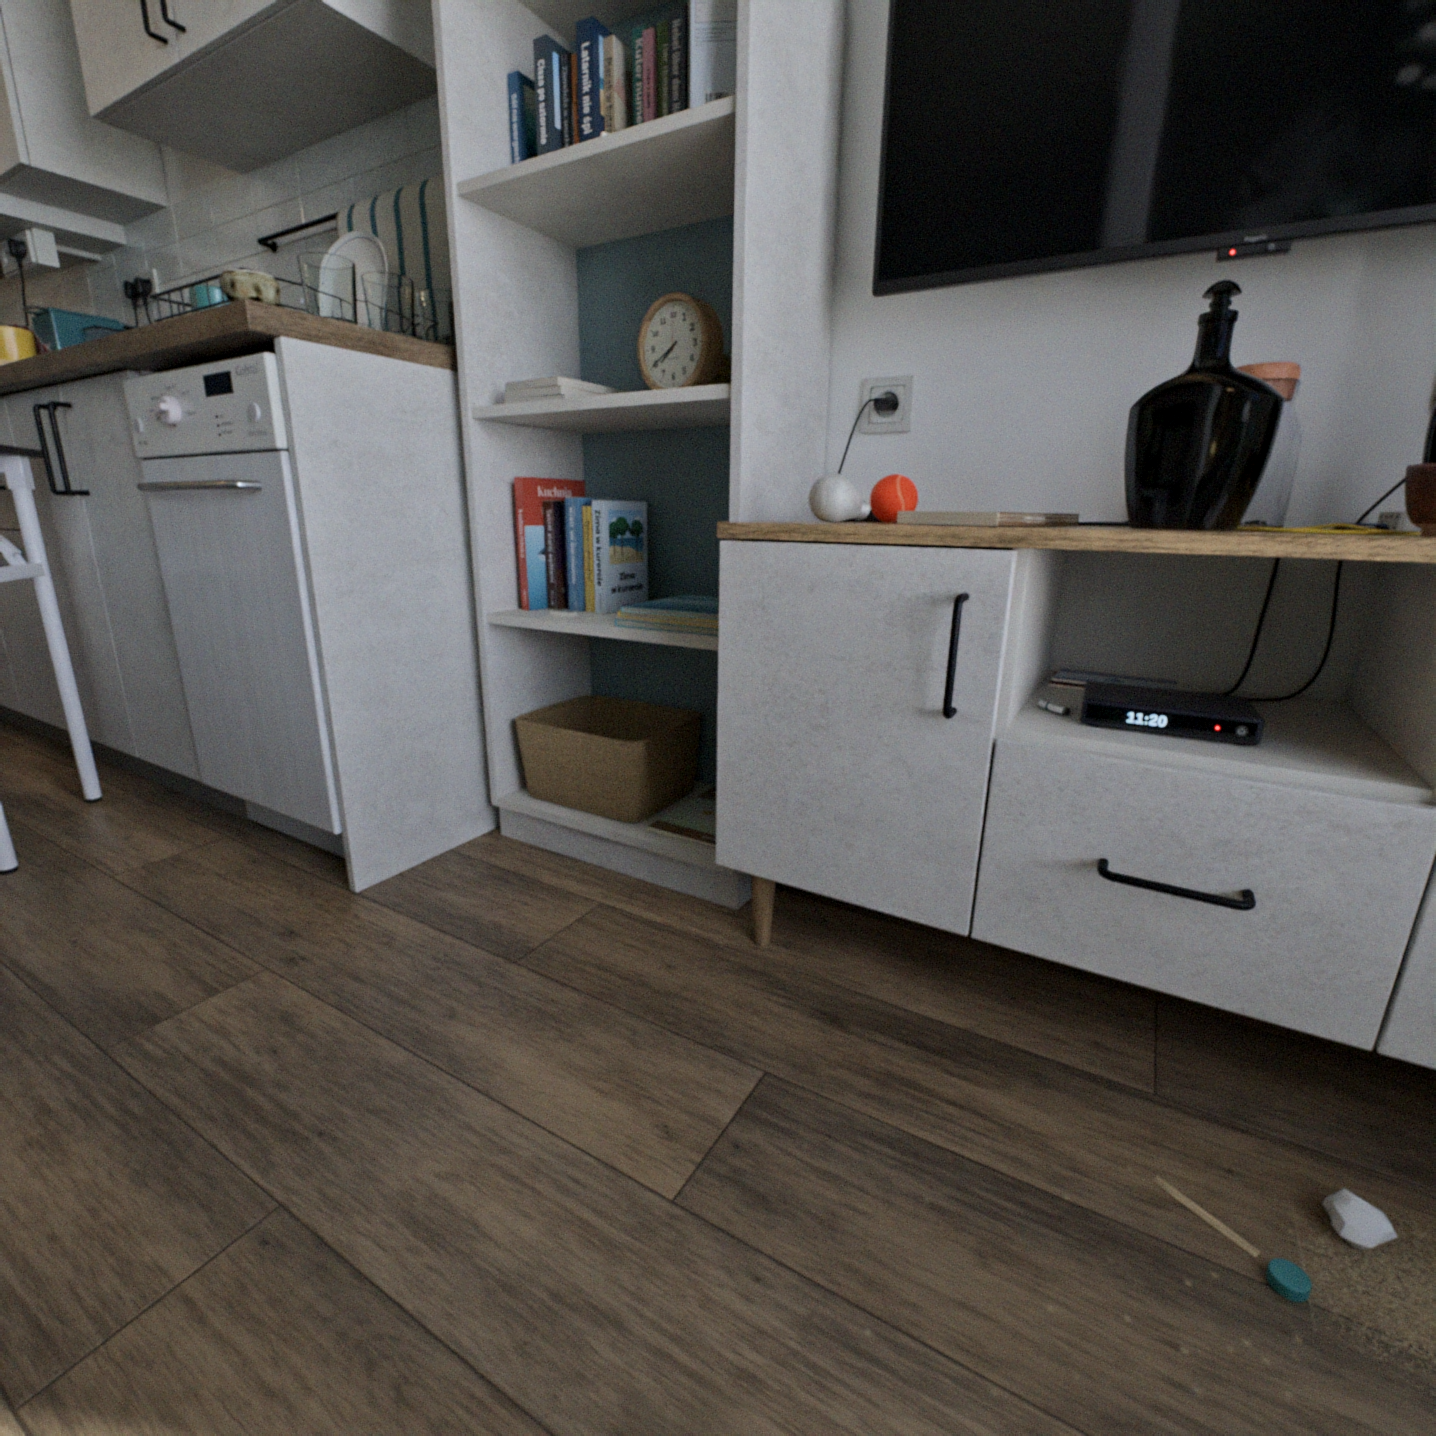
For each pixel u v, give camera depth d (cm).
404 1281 61.3
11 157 176.7
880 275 101.3
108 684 157.3
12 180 184.6
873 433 118.1
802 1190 70.2
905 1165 73.0
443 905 120.3
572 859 136.8
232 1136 75.2
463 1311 59.0
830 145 107.3
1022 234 91.6
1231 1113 79.6
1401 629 78.7
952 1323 58.5
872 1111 79.6
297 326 101.7
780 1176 71.7
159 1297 59.5
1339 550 61.5
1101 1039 90.9
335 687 115.0
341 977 101.4
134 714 153.8
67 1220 65.8
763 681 93.7
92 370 125.1
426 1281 61.3
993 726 80.2
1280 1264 62.0
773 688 93.2
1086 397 101.9
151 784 171.0
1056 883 80.5
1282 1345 56.9
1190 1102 81.1
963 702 81.2
